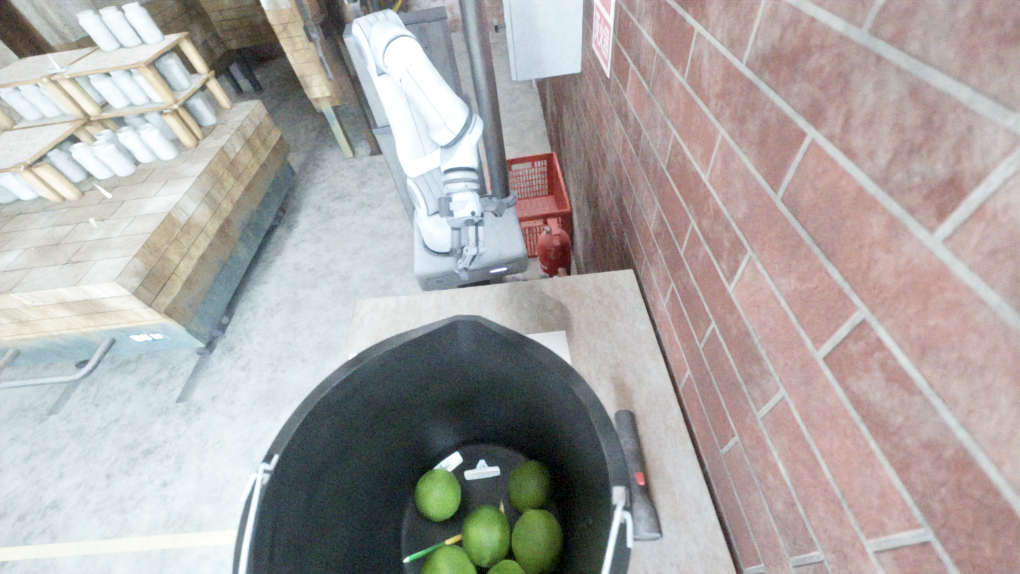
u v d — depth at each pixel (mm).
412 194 888
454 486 513
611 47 823
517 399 478
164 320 1361
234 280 1729
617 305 751
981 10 182
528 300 784
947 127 202
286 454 365
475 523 472
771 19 325
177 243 1433
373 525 479
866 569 287
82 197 1558
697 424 578
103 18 1583
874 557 279
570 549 452
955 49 194
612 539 284
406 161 833
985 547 205
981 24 183
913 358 234
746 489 453
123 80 1600
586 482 390
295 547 354
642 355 678
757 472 425
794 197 321
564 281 805
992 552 202
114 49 1676
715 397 508
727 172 419
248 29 3212
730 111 401
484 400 510
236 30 3214
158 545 1286
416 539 524
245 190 1806
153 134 1595
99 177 1621
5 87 1548
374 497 487
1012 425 188
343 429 425
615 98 835
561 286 797
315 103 2472
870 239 254
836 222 280
